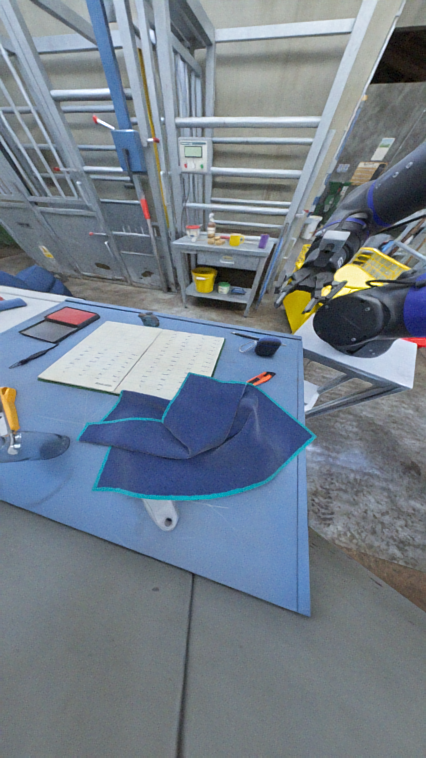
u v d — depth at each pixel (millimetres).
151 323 409
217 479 207
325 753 77
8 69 1532
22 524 167
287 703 90
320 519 795
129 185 1278
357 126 4576
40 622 96
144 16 820
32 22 1316
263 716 83
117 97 1022
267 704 87
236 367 338
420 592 660
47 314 418
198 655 100
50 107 1139
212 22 1166
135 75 962
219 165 1739
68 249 2125
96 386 284
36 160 2059
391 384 515
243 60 1253
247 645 113
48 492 198
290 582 159
